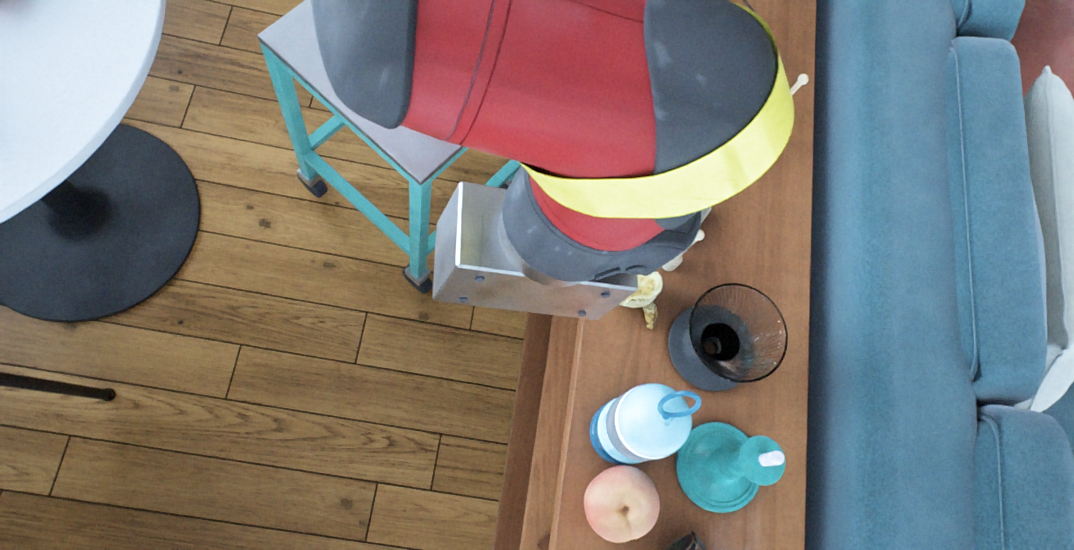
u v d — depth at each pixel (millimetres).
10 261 1506
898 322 903
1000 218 926
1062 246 988
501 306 514
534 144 312
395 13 276
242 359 1533
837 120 1062
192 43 1737
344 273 1621
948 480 850
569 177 343
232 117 1695
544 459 1173
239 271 1588
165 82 1696
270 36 1133
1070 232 994
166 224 1578
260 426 1498
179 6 1761
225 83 1718
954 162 981
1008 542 805
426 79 288
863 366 899
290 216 1643
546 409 1198
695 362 900
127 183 1587
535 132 306
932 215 959
